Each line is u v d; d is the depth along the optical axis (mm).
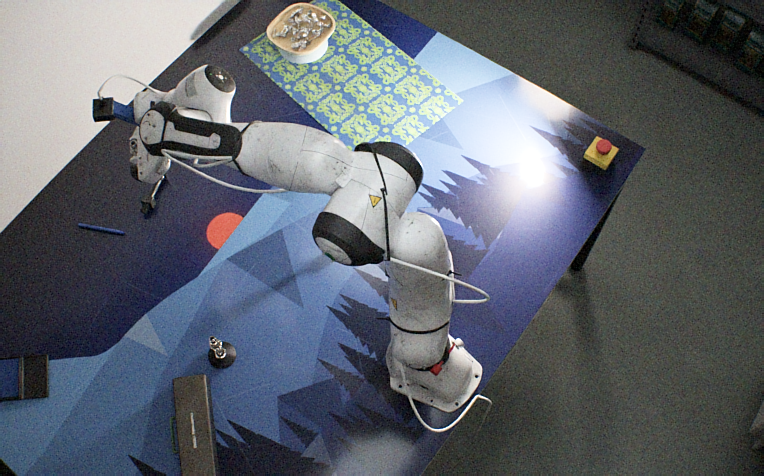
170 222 1993
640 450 2431
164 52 2182
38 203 2023
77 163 2081
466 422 2488
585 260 2669
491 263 1934
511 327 1856
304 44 2162
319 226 1219
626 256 2756
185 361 1820
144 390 1786
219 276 1922
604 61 3171
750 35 2877
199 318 1871
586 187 2033
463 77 2202
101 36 1920
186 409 1715
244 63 2232
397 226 1258
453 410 1756
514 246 1955
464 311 1876
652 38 3104
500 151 2086
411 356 1446
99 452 1714
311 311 1879
